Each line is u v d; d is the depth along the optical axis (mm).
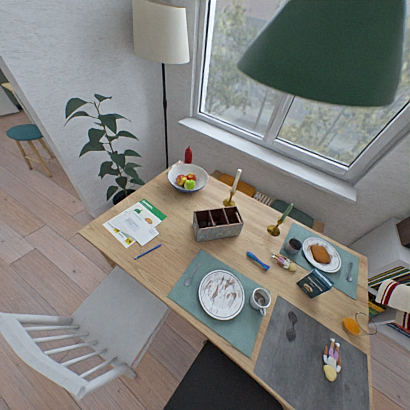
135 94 1556
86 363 1189
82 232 957
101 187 1724
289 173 1405
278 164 1443
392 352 1463
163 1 1234
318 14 300
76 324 944
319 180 1374
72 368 1170
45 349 1213
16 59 945
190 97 1645
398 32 305
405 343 1482
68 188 2091
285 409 973
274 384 672
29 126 1999
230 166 1860
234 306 805
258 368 693
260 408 840
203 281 854
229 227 968
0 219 1750
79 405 1084
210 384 864
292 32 318
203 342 1319
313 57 305
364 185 1317
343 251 1093
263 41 356
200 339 1335
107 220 1023
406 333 1497
